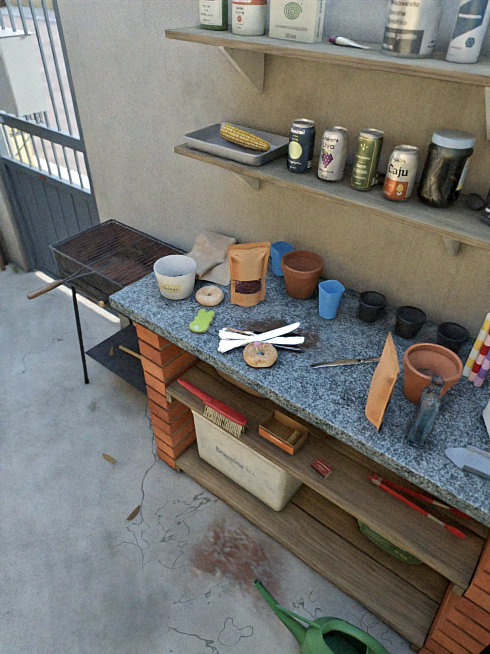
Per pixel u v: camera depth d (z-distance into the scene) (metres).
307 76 1.225
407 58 0.915
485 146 1.047
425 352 1.111
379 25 1.060
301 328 1.315
